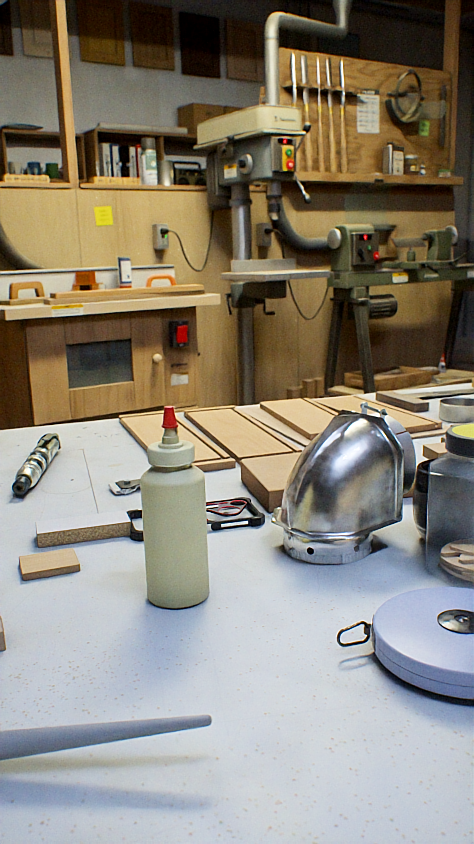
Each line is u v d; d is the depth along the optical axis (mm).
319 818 449
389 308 3744
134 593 751
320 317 3928
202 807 461
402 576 771
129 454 1262
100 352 2933
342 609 705
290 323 3827
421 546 846
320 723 538
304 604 717
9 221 2975
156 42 4894
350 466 798
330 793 470
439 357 4482
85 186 3109
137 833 442
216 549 854
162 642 656
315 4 5515
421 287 4295
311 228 3793
